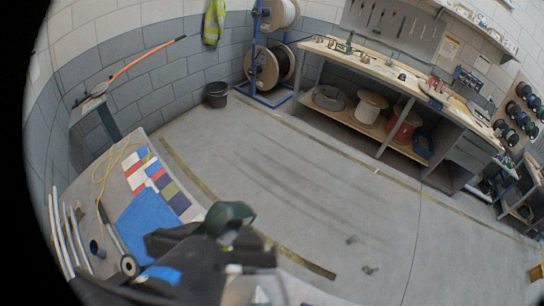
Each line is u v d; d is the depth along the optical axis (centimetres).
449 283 75.5
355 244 108.2
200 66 167.2
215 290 6.7
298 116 214.2
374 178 161.9
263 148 163.5
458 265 88.2
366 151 190.3
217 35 155.8
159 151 126.6
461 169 157.8
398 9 145.4
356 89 225.0
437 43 142.8
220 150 149.1
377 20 163.9
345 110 210.1
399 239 113.6
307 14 198.9
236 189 124.4
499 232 109.9
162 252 10.0
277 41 242.1
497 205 148.3
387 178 164.6
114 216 20.0
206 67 175.9
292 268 88.4
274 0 151.9
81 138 54.6
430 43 147.2
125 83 91.0
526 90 85.0
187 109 176.8
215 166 134.9
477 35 111.0
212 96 178.6
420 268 91.8
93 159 67.7
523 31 65.2
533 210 112.1
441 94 129.3
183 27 122.1
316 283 82.4
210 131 163.6
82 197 15.6
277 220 113.4
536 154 100.6
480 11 94.2
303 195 134.3
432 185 165.2
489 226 120.1
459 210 140.7
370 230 118.6
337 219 122.8
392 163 183.3
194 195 109.4
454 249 102.8
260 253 13.1
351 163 171.9
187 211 30.6
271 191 130.9
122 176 28.6
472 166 125.6
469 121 113.4
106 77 69.4
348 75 220.2
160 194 30.5
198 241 10.7
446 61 148.0
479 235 111.9
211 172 129.3
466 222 127.4
